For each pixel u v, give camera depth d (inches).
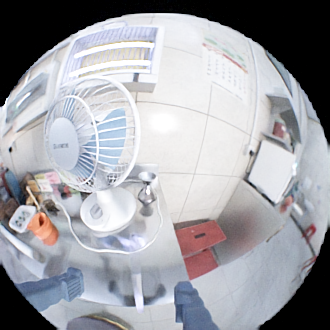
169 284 4.79
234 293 15.61
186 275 5.37
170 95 10.77
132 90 9.02
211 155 17.58
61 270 3.49
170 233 8.68
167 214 10.67
